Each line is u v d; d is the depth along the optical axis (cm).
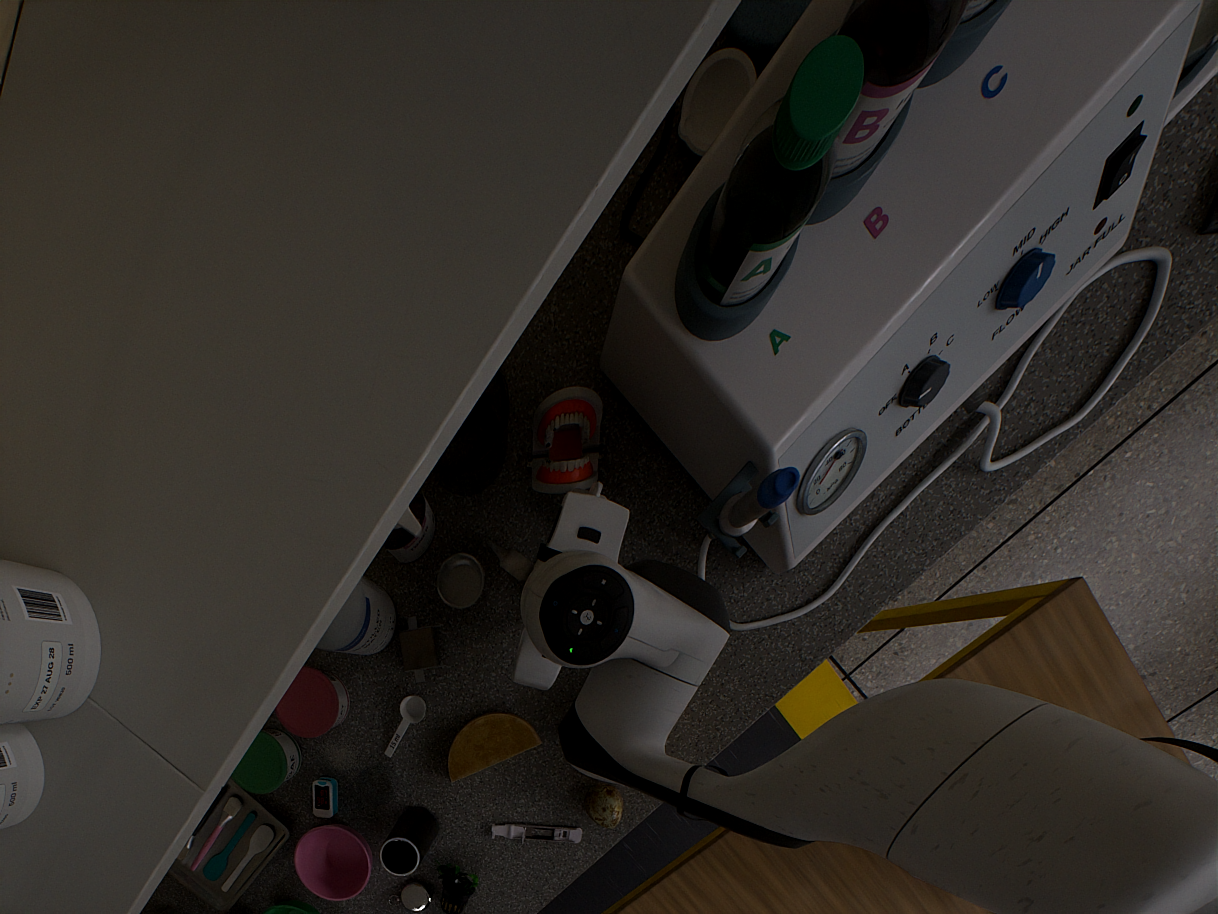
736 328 43.3
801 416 45.8
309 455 24.8
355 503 25.4
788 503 52.0
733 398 46.0
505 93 19.4
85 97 21.0
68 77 20.9
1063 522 121.4
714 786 42.1
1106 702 68.2
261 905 94.1
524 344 58.4
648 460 61.0
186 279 22.9
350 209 21.2
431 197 20.8
